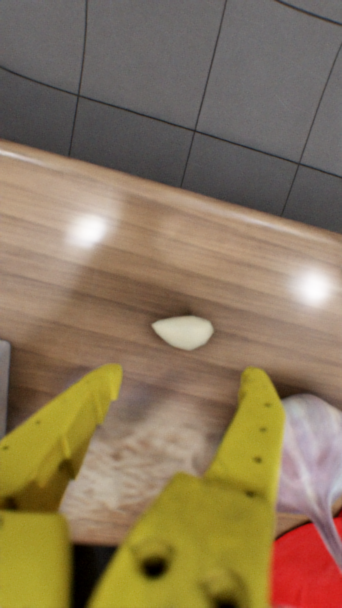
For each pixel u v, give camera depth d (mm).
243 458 77
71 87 844
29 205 131
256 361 163
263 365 164
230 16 826
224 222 139
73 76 836
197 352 158
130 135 892
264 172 952
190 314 152
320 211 1003
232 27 832
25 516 52
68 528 55
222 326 155
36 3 794
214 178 946
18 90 837
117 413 166
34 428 88
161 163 922
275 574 214
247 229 141
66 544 50
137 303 148
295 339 160
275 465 76
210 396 167
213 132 907
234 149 925
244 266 146
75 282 142
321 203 995
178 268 144
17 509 68
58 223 134
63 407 95
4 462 77
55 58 822
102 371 113
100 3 799
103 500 184
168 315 151
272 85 880
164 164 923
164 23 818
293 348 162
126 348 154
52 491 82
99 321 149
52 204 131
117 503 186
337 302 156
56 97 848
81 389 103
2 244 134
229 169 942
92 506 185
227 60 853
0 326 146
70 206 132
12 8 795
